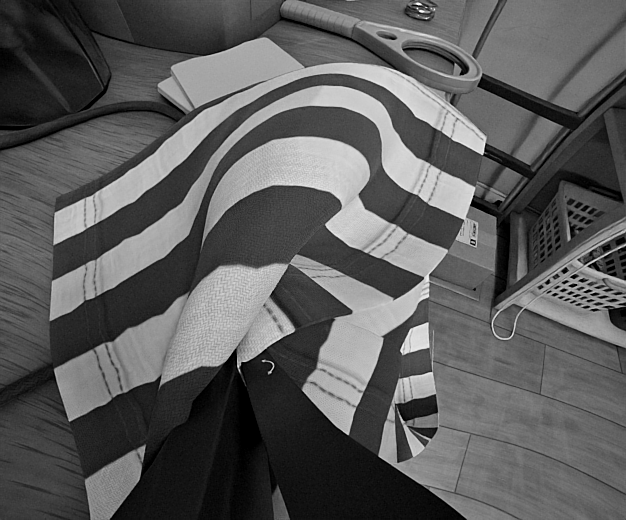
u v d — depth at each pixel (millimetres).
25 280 106
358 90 107
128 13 169
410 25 230
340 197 75
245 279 55
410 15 237
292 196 66
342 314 77
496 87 711
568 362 1008
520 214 1184
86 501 78
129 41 185
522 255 1094
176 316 101
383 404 98
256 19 181
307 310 72
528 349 1023
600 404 947
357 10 234
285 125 82
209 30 163
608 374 999
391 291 97
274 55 156
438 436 878
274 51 158
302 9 197
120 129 146
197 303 52
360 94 105
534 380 971
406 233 123
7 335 96
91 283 103
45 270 109
